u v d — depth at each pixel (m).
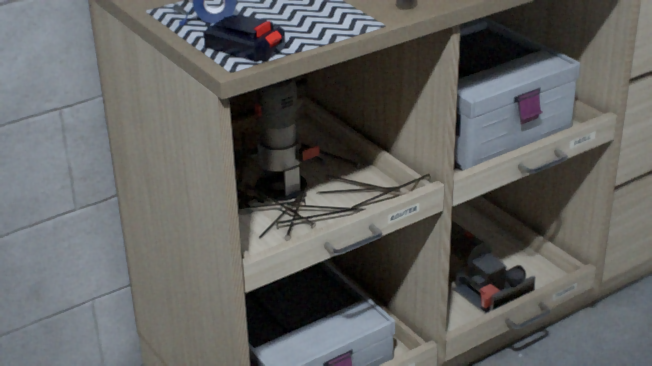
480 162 2.105
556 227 2.494
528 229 2.547
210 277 1.890
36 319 2.209
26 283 2.157
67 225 2.152
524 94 2.089
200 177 1.782
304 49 1.687
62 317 2.244
